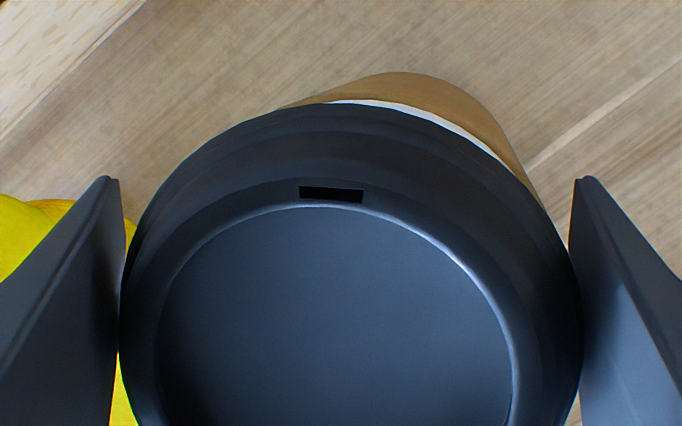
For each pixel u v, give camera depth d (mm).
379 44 226
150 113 240
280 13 228
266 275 131
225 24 231
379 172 123
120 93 240
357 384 135
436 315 129
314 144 128
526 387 128
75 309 131
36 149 248
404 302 129
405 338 131
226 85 235
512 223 129
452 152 131
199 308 134
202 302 134
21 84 228
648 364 115
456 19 222
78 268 132
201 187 129
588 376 141
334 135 131
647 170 225
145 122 241
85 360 136
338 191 237
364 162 124
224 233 130
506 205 131
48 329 122
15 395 113
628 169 225
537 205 135
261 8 229
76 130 245
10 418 111
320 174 123
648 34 216
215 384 138
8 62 226
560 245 135
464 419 134
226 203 126
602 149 225
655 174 225
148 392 138
